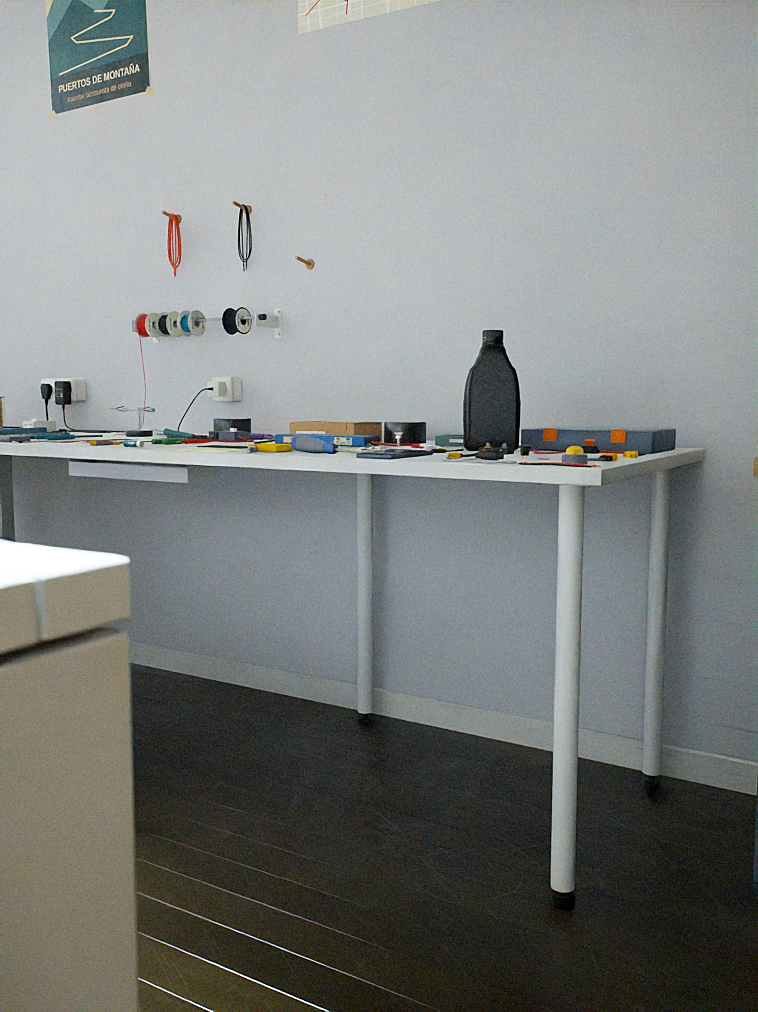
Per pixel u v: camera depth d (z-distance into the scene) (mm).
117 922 267
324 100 2374
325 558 2513
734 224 1894
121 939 269
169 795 1963
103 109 2778
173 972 1364
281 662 2629
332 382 2445
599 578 2115
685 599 2018
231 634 2718
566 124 2054
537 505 2176
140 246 2755
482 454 1550
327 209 2401
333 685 2532
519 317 2154
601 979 1351
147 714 2462
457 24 2165
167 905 1542
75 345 2942
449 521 2303
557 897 1531
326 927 1478
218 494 2691
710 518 1974
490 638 2275
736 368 1918
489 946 1429
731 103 1876
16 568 245
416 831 1802
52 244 2951
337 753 2193
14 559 258
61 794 246
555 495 2151
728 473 1946
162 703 2550
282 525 2579
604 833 1798
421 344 2296
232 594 2701
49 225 2949
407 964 1383
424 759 2158
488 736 2297
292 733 2323
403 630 2405
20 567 246
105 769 259
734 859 1702
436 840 1766
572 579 1467
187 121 2615
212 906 1538
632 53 1967
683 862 1689
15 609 230
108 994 266
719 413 1944
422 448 1940
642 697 2090
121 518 2911
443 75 2196
